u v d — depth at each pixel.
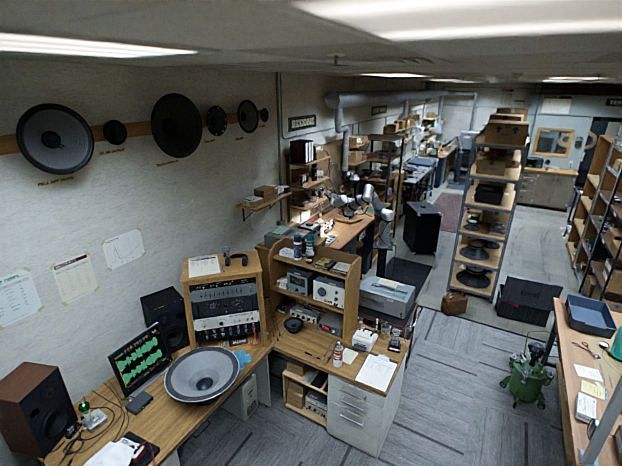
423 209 5.632
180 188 2.684
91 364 2.310
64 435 1.970
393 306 2.885
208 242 3.068
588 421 1.915
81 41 0.931
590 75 3.298
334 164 4.942
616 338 2.357
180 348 2.638
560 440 2.714
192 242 2.902
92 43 0.977
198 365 2.302
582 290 4.529
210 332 2.545
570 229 6.443
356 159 4.973
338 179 5.159
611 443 1.804
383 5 0.516
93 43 0.977
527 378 2.880
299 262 2.809
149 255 2.552
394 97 5.859
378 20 0.635
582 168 9.557
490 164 4.001
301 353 2.606
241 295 2.566
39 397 1.799
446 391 3.169
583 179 9.601
